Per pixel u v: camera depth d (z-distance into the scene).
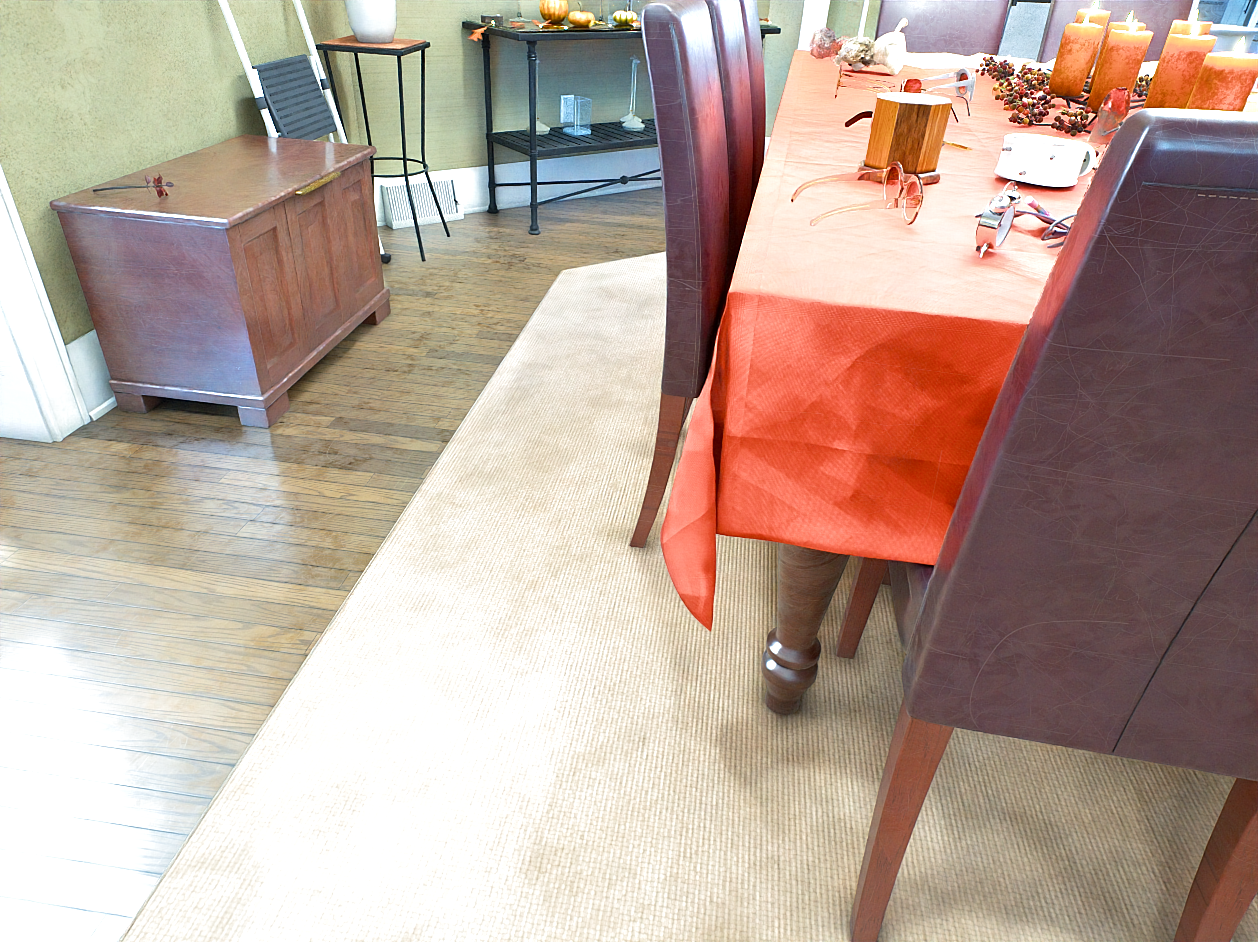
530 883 1.113
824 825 1.205
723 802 1.229
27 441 1.987
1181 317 0.596
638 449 2.070
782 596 1.248
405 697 1.370
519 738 1.310
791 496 0.964
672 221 1.364
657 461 1.615
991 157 1.500
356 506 1.824
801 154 1.460
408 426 2.127
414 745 1.291
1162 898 1.141
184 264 1.891
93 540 1.688
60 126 1.919
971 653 0.843
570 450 2.052
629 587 1.626
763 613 1.580
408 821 1.181
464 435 2.090
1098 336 0.617
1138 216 0.553
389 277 3.026
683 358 1.487
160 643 1.458
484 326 2.690
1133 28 1.962
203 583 1.592
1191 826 1.237
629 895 1.105
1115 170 0.554
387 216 3.519
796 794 1.247
